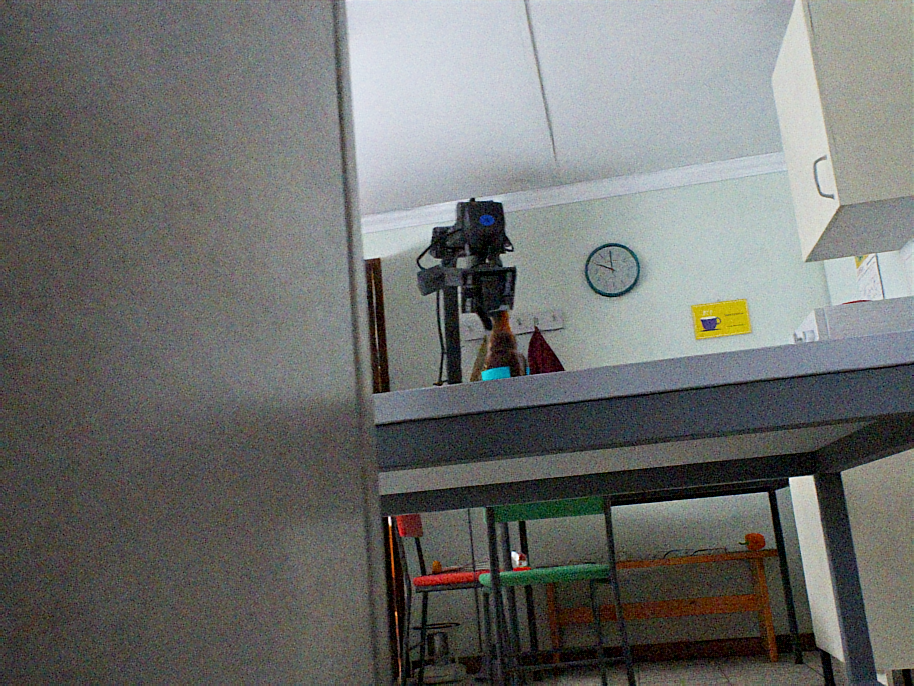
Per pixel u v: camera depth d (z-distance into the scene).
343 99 0.964
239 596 0.559
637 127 4.094
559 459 1.675
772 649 3.858
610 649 4.240
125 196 0.482
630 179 4.629
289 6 0.811
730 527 4.262
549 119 3.942
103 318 0.446
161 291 0.508
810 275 4.421
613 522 4.362
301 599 0.661
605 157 4.385
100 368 0.438
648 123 4.064
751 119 4.115
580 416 1.003
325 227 0.836
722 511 4.282
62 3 0.445
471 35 3.248
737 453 1.894
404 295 4.781
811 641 4.091
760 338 4.406
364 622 0.804
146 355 0.483
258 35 0.720
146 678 0.444
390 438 1.038
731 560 4.233
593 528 4.374
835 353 0.955
